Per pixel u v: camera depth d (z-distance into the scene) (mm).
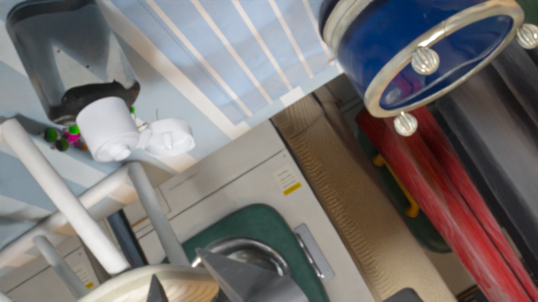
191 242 2346
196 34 425
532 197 887
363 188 679
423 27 398
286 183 2373
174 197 2453
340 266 2264
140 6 376
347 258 2265
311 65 539
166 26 403
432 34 396
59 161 480
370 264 654
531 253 1050
